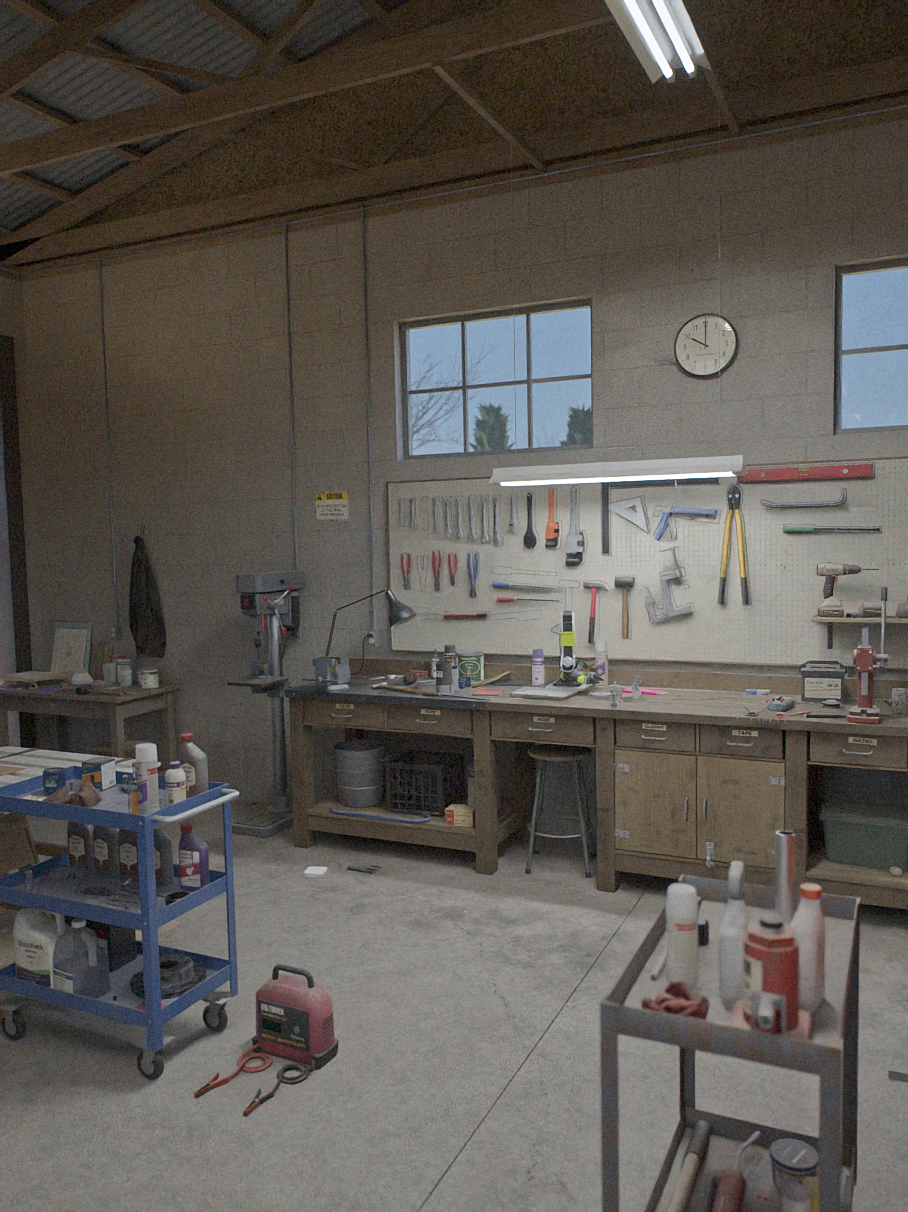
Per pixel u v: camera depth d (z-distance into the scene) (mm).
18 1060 3263
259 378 6103
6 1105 3004
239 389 6175
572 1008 3533
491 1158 2699
